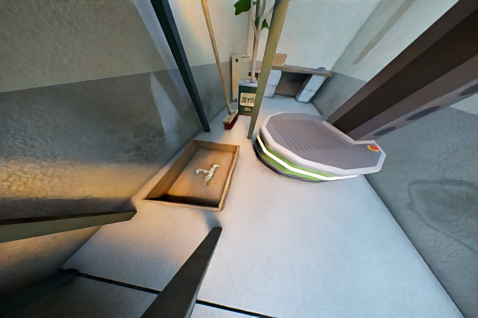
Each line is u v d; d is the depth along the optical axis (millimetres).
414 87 294
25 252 231
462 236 327
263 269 323
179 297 104
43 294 237
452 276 325
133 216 387
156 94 406
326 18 1021
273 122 533
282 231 397
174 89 478
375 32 865
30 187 215
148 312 87
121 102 313
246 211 435
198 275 137
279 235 387
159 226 374
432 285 332
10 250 214
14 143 188
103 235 344
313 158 368
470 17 221
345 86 1020
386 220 461
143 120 388
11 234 174
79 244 315
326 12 991
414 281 335
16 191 202
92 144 281
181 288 114
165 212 406
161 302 96
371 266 351
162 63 394
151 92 387
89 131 269
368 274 336
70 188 267
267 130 473
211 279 300
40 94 198
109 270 294
